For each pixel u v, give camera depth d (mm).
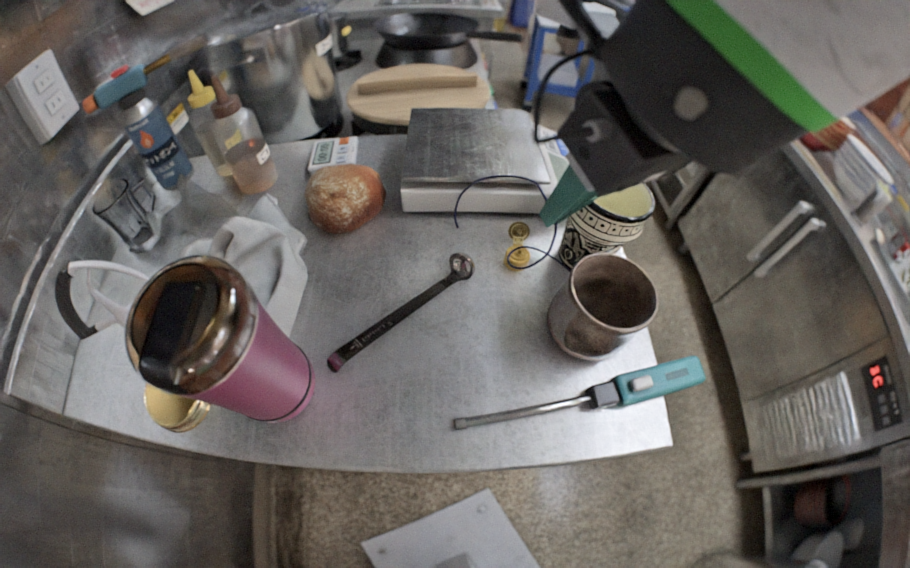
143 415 277
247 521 737
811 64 56
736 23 65
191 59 493
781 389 817
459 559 806
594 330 278
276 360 225
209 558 523
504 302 372
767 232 881
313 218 385
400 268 387
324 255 391
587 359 323
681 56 92
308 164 474
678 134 120
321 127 664
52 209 261
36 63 127
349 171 379
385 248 400
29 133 180
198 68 528
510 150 410
